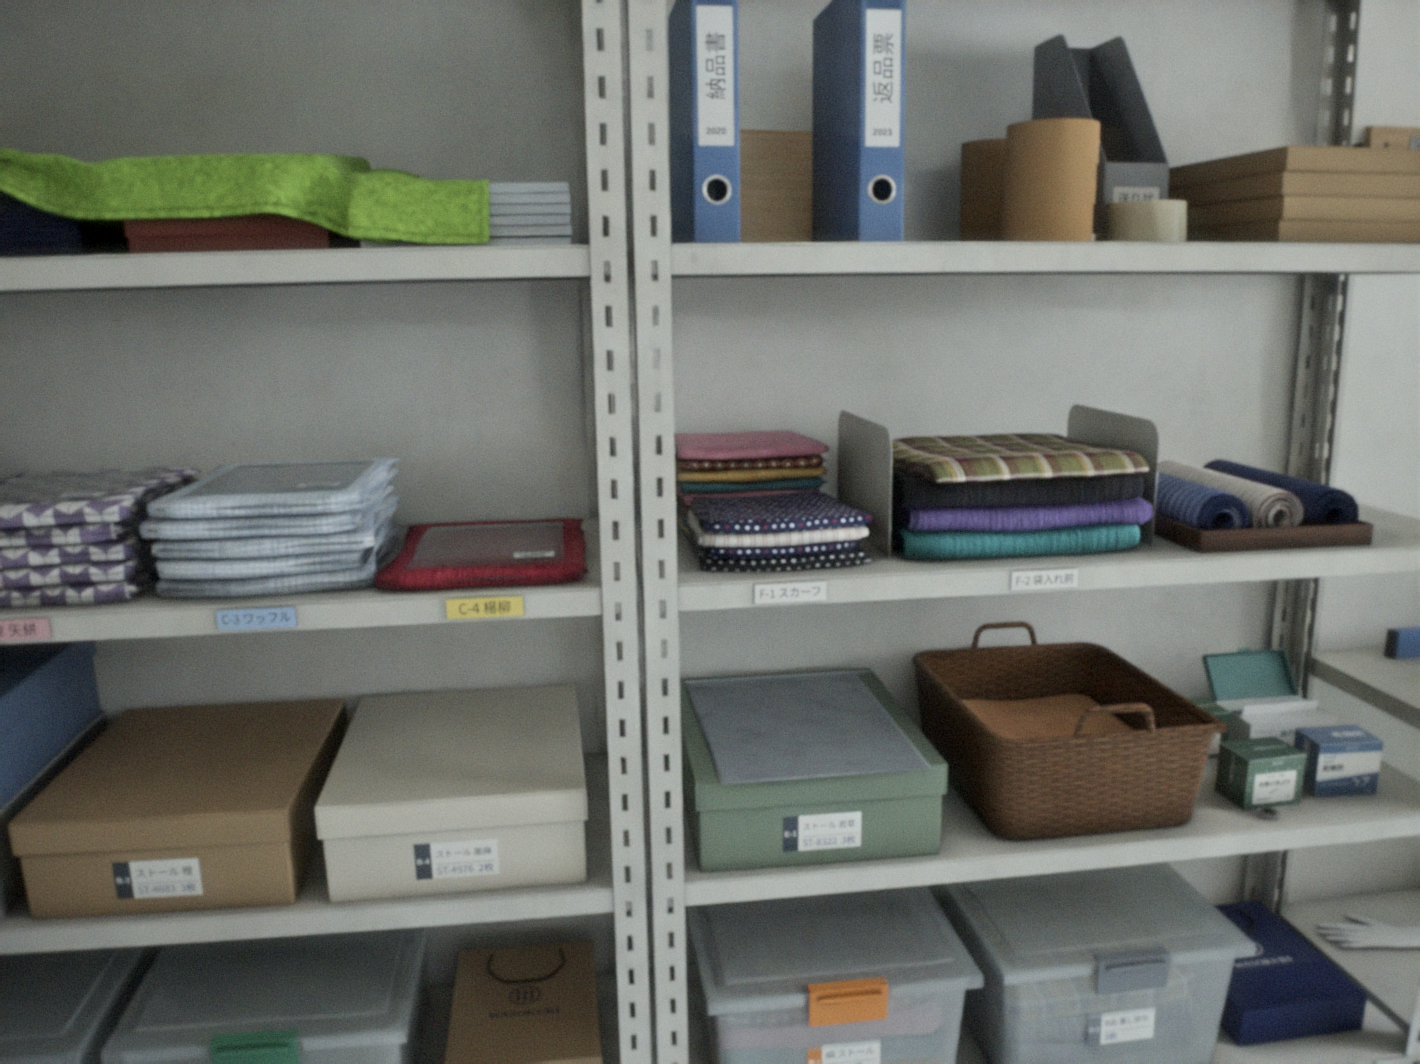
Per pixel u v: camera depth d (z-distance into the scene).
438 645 1.819
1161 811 1.561
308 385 1.705
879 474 1.509
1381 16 1.804
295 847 1.431
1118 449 1.529
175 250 1.256
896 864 1.494
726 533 1.412
